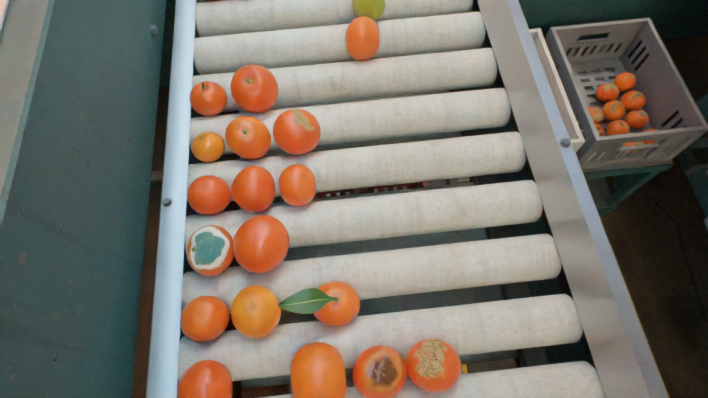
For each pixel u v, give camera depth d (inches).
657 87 51.33
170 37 50.52
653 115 52.39
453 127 24.82
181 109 24.11
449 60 25.57
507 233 23.44
